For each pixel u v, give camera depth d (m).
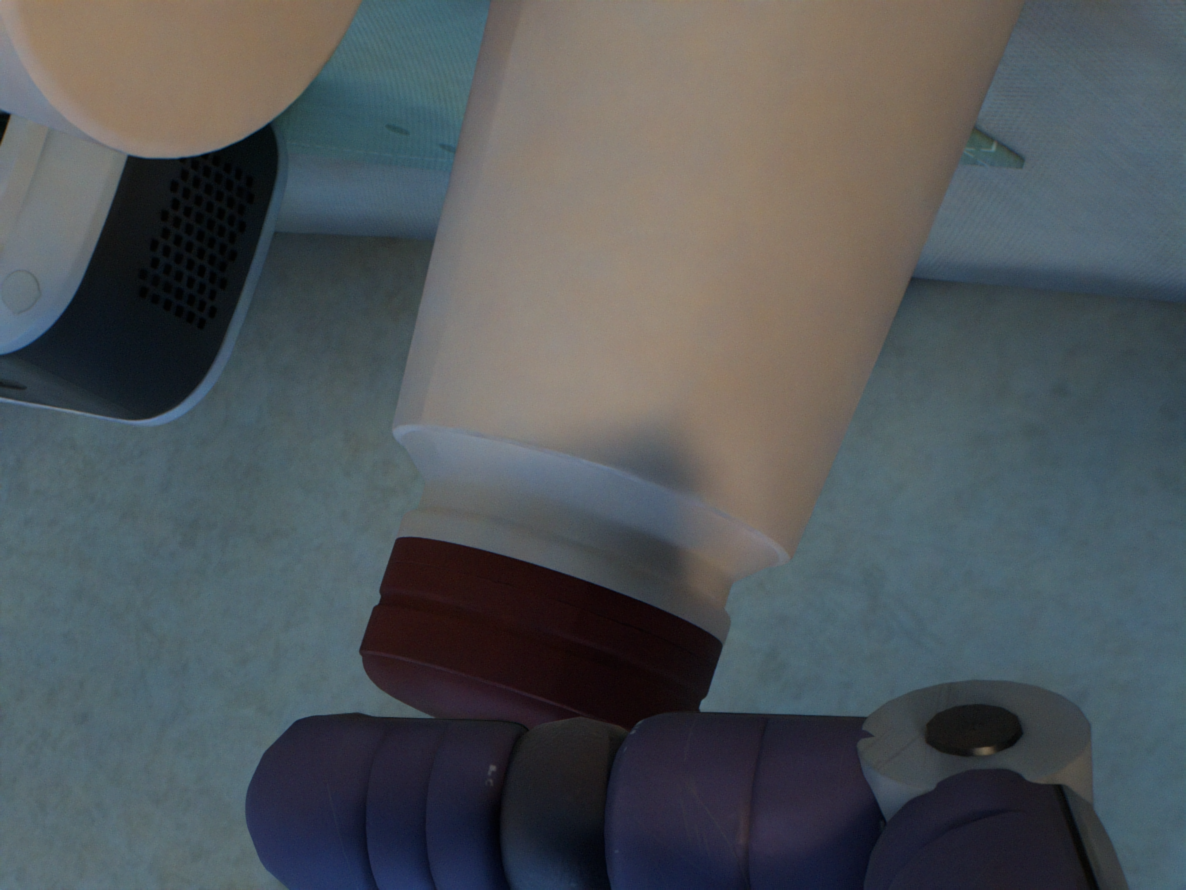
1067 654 0.464
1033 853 0.176
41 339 0.460
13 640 0.687
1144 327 0.466
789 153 0.283
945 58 0.290
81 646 0.665
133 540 0.660
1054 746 0.189
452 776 0.204
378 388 0.609
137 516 0.662
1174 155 0.367
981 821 0.181
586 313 0.285
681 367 0.285
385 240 0.620
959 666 0.480
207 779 0.619
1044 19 0.334
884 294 0.297
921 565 0.491
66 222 0.454
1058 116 0.368
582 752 0.202
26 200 0.456
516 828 0.202
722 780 0.195
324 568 0.608
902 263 0.298
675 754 0.198
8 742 0.678
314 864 0.209
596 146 0.285
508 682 0.290
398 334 0.608
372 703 0.586
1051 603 0.468
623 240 0.284
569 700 0.290
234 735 0.616
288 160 0.542
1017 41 0.345
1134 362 0.466
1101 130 0.367
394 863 0.206
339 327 0.624
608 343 0.285
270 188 0.485
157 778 0.632
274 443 0.631
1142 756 0.448
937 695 0.198
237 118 0.309
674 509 0.290
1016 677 0.470
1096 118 0.363
